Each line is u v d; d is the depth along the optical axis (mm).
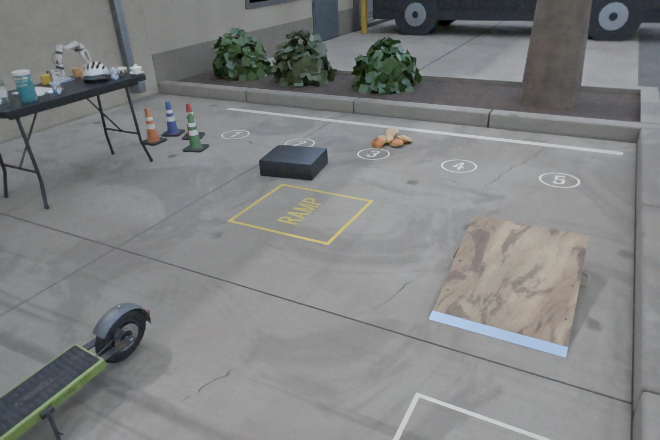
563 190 3575
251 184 3904
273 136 4932
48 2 5263
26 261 3015
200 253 3013
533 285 2438
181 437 1852
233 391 2039
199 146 4666
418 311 2442
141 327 2249
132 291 2692
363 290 2613
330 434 1836
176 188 3896
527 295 2401
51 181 4132
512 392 1974
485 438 1794
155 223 3386
